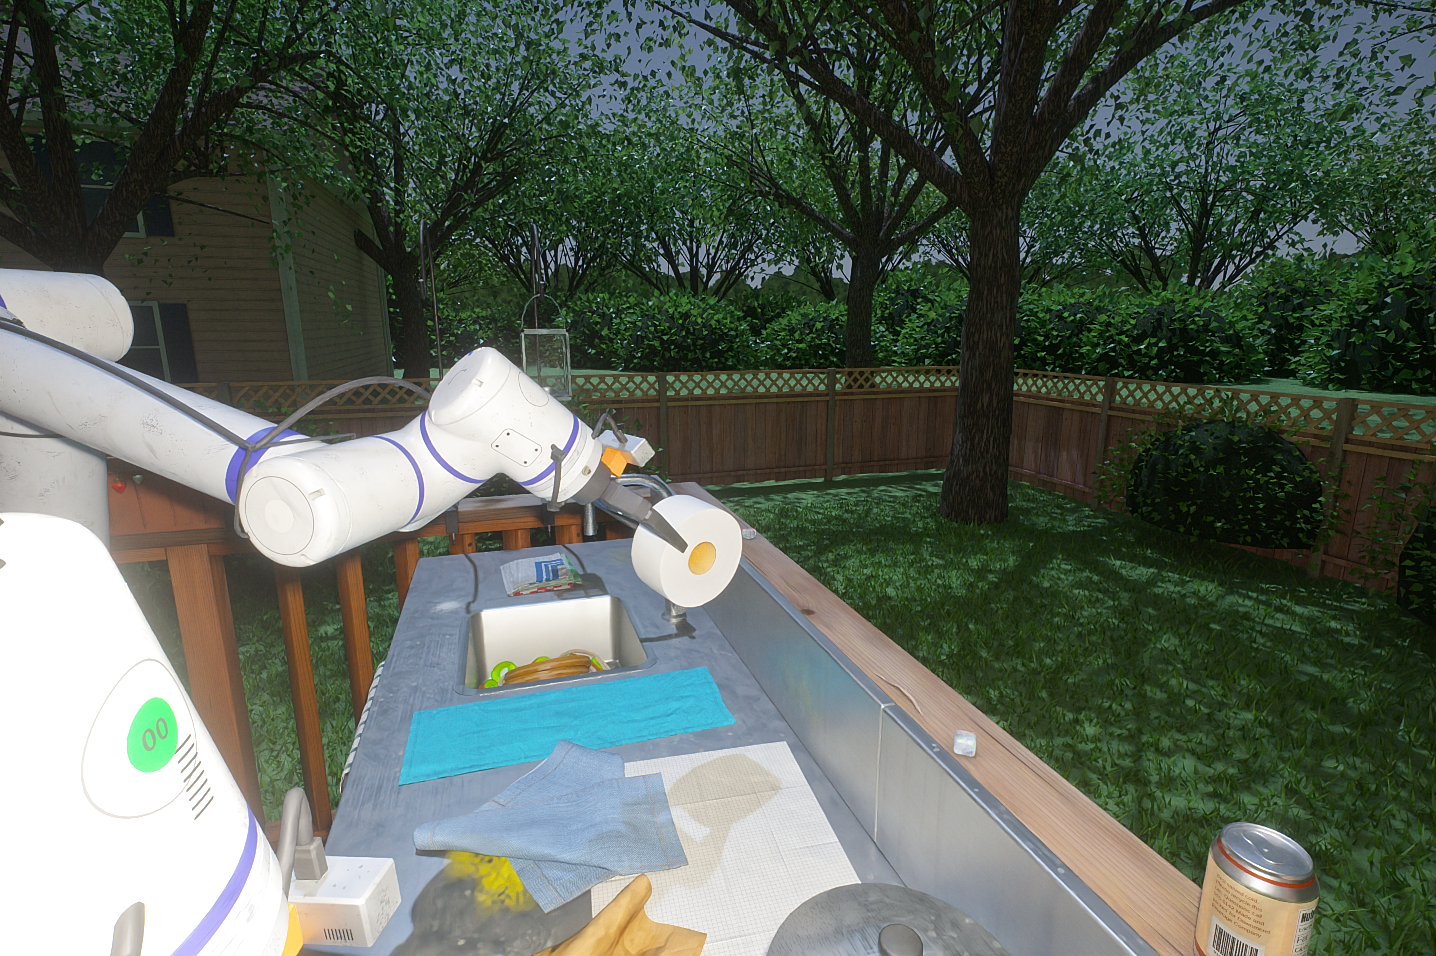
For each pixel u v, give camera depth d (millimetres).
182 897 205
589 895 768
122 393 663
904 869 779
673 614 1469
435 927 728
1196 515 6094
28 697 167
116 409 656
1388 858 2799
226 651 1847
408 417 7722
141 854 193
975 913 659
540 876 790
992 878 631
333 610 5228
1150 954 490
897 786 781
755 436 9043
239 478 601
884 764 806
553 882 781
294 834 289
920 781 735
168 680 212
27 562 177
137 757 192
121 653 191
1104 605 5291
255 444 600
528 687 1202
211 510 1723
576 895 765
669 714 1118
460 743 1041
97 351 910
